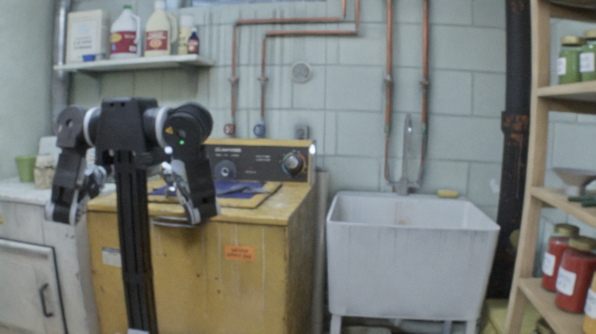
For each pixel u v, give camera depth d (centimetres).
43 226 134.8
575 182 88.8
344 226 136.0
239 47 192.3
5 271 138.4
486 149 180.5
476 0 171.2
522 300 107.4
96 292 134.7
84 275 137.7
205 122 94.8
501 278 170.5
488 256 130.1
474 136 180.6
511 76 159.7
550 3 94.7
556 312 84.6
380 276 137.5
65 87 203.8
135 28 184.4
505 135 165.7
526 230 104.7
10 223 137.8
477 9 171.8
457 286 133.8
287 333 126.3
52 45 199.8
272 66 191.3
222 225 122.7
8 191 143.7
